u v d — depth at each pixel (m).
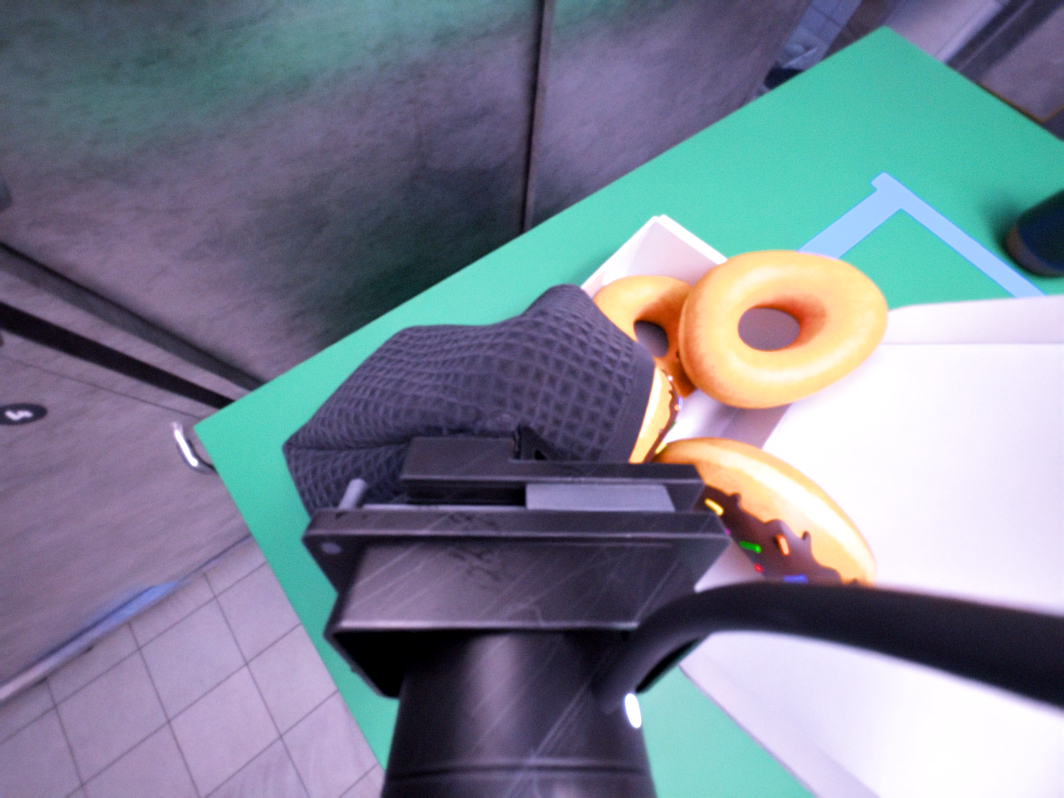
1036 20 0.992
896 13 1.177
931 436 0.151
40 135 0.200
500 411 0.151
